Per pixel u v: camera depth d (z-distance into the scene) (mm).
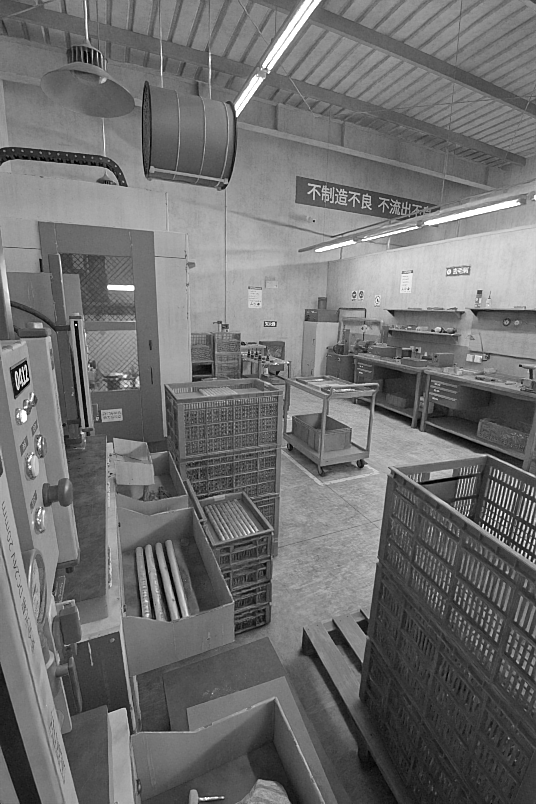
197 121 2587
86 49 2019
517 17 3872
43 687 235
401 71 4970
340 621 1681
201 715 1153
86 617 615
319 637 1594
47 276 1191
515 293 4173
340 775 1193
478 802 786
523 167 7627
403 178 7952
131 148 5739
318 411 5673
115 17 4081
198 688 1244
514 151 7280
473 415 4825
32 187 2123
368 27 4176
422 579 975
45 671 245
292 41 4499
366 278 6599
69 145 5394
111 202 2314
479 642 792
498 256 4318
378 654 1187
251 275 7081
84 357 1187
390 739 1155
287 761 529
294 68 5041
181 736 500
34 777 226
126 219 2373
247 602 1754
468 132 6614
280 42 2769
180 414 1807
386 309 5913
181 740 502
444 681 903
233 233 6741
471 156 7647
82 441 1313
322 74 5115
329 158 7142
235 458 2015
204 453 1927
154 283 2447
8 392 327
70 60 1942
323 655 1508
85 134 5441
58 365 1270
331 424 4004
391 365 5215
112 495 1048
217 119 2643
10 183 2075
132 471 1176
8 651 199
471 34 4188
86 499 928
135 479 1187
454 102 5707
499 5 3754
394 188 7920
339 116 6270
